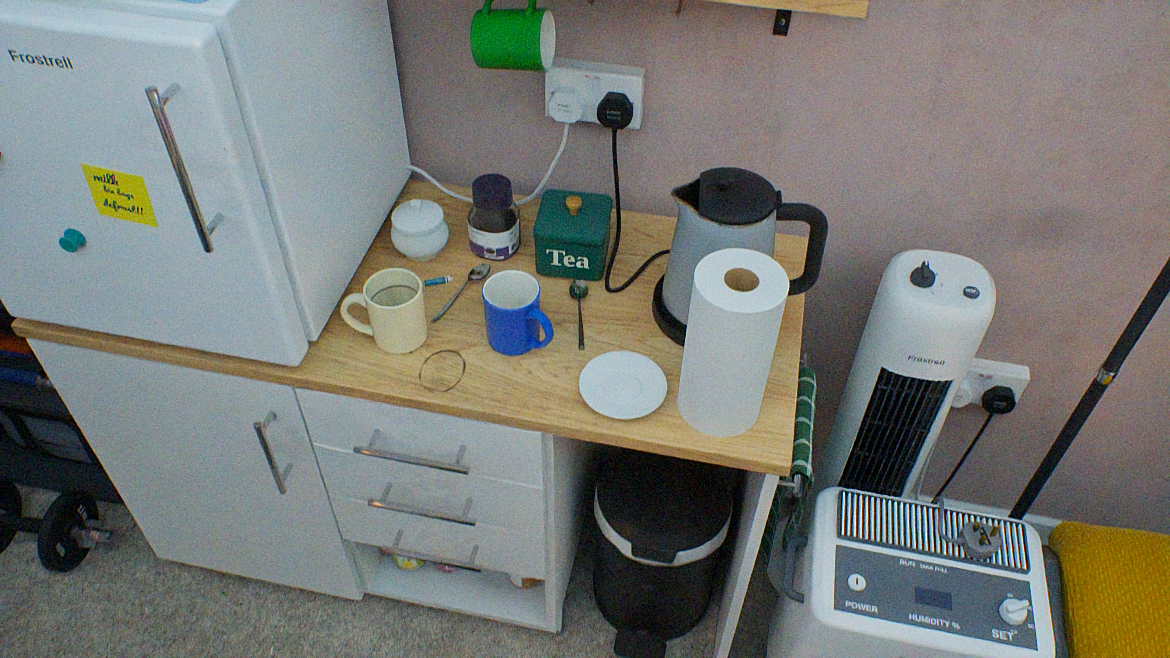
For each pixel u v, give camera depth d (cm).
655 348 133.4
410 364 130.7
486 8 121.2
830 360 172.0
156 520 170.4
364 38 129.8
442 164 158.9
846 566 133.9
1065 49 122.5
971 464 183.8
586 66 137.6
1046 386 165.1
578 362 131.4
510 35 120.3
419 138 156.0
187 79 95.2
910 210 145.3
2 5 96.0
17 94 101.7
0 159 109.7
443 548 154.7
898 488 158.0
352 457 140.8
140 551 190.9
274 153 110.2
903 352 134.8
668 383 128.9
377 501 140.8
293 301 121.6
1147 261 142.6
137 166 105.6
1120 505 182.9
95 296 124.7
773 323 109.2
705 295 107.9
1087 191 136.4
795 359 132.3
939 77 129.0
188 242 112.9
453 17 138.6
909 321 130.8
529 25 119.7
